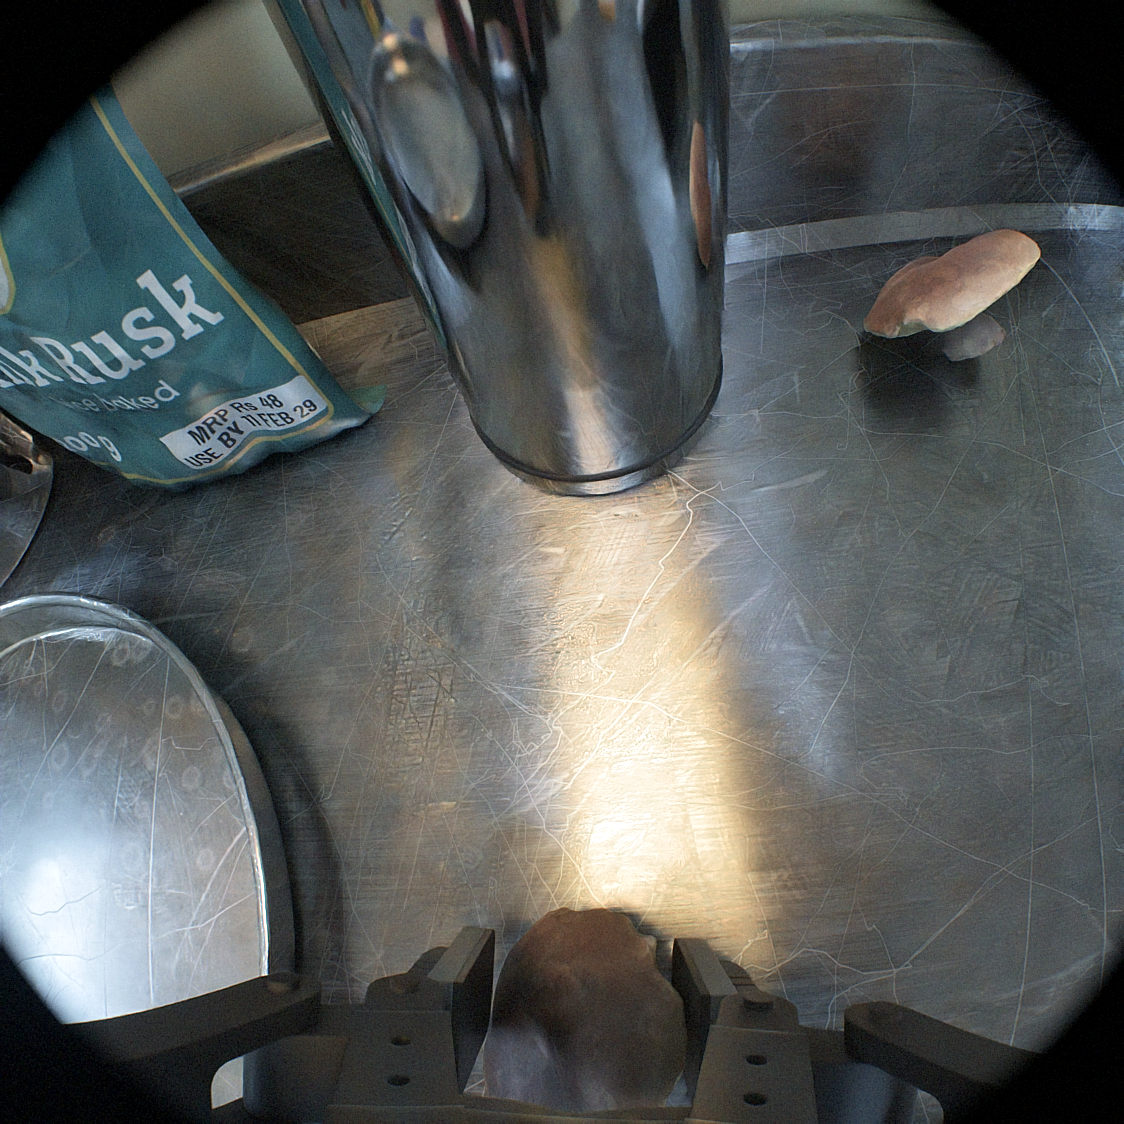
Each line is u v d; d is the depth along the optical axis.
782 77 0.171
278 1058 0.075
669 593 0.178
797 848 0.144
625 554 0.186
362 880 0.160
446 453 0.216
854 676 0.159
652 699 0.166
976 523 0.169
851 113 0.181
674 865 0.148
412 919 0.154
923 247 0.217
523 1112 0.059
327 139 0.182
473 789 0.165
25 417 0.200
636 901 0.146
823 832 0.145
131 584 0.220
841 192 0.209
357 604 0.197
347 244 0.219
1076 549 0.160
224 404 0.194
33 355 0.161
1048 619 0.154
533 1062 0.110
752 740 0.157
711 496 0.189
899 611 0.163
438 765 0.170
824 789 0.149
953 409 0.186
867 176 0.203
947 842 0.138
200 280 0.155
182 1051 0.060
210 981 0.154
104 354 0.156
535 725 0.169
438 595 0.193
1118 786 0.133
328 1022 0.083
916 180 0.203
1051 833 0.133
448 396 0.228
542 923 0.132
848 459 0.185
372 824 0.166
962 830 0.138
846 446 0.187
